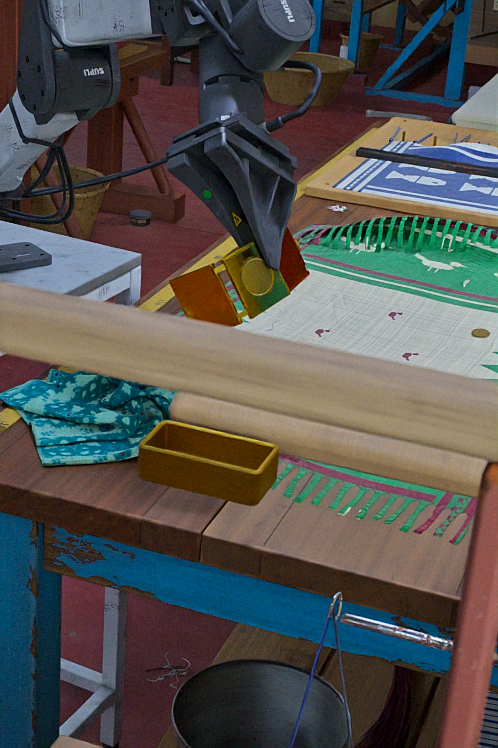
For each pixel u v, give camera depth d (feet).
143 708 7.055
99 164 15.089
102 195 14.129
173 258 13.910
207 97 3.627
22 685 4.363
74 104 4.404
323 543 3.722
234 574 3.958
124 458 4.068
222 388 0.785
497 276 5.990
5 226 5.855
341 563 3.631
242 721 5.537
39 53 4.277
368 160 7.559
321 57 22.236
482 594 0.771
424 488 4.063
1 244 5.624
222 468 1.459
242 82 3.620
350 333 5.216
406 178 7.254
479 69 25.658
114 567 4.108
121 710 6.627
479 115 9.530
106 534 3.842
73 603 7.913
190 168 3.520
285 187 3.672
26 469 3.995
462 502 3.998
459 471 1.457
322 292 5.632
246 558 3.701
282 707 5.507
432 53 25.709
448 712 0.811
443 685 6.311
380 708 6.115
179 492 3.933
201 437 1.540
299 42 3.493
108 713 6.581
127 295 5.651
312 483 4.040
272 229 3.622
